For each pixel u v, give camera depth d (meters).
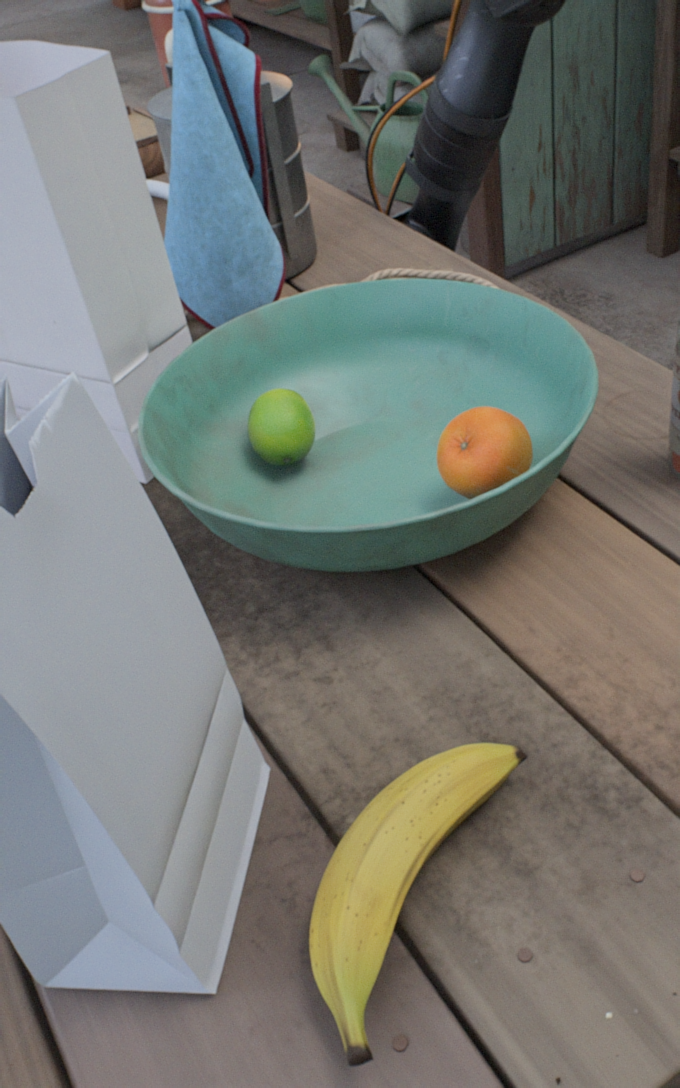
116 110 0.663
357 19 3.583
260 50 4.451
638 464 0.730
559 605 0.630
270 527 0.578
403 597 0.649
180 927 0.434
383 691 0.591
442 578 0.660
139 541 0.422
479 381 0.784
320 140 3.504
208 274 0.867
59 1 5.620
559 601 0.633
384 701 0.585
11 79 0.713
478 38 1.079
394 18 2.996
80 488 0.386
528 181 2.425
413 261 1.016
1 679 0.330
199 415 0.746
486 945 0.468
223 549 0.702
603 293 2.480
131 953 0.457
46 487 0.365
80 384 0.399
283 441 0.725
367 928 0.446
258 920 0.489
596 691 0.576
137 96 4.112
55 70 0.694
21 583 0.345
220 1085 0.433
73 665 0.365
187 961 0.441
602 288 2.500
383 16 3.094
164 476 0.625
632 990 0.446
